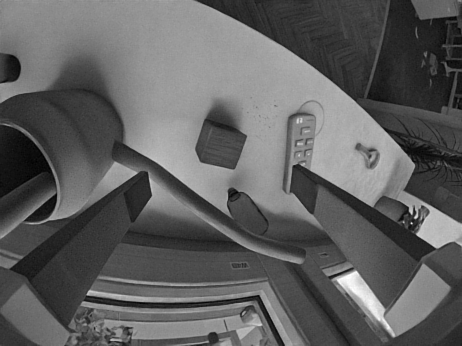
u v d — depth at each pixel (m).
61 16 0.143
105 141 0.157
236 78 0.241
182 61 0.213
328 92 0.296
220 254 0.282
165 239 0.297
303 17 1.015
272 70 0.252
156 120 0.230
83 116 0.127
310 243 0.436
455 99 2.827
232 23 0.212
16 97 0.085
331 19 1.071
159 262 0.223
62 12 0.141
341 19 1.092
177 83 0.221
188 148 0.257
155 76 0.210
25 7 0.118
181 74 0.219
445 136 0.705
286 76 0.261
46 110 0.094
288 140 0.294
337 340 0.170
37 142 0.083
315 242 0.448
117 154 0.176
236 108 0.257
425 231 0.467
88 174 0.123
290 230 0.401
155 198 0.268
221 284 0.226
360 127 0.358
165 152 0.249
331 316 0.209
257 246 0.110
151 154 0.243
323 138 0.329
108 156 0.166
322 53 1.153
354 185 0.430
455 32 1.906
